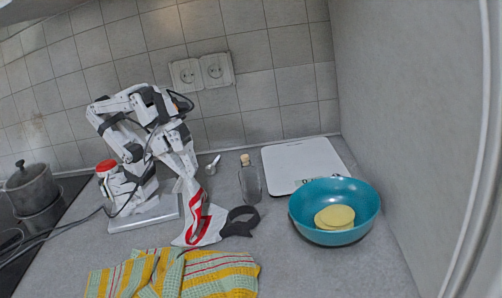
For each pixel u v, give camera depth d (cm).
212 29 75.2
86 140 89.7
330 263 46.2
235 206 64.5
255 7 72.4
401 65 37.0
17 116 87.2
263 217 59.7
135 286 44.5
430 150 32.4
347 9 56.1
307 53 76.7
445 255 29.2
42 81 82.0
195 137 87.7
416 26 30.0
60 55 78.6
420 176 36.1
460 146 25.3
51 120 87.3
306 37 75.0
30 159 93.9
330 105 82.1
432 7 25.0
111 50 78.0
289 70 78.7
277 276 46.1
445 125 28.0
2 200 83.4
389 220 50.6
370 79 51.6
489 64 18.7
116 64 79.6
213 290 42.2
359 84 59.1
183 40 76.6
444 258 29.4
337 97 81.1
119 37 76.5
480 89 20.2
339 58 72.0
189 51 77.7
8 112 86.7
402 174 42.7
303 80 79.7
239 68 79.1
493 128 20.2
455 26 21.8
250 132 86.4
